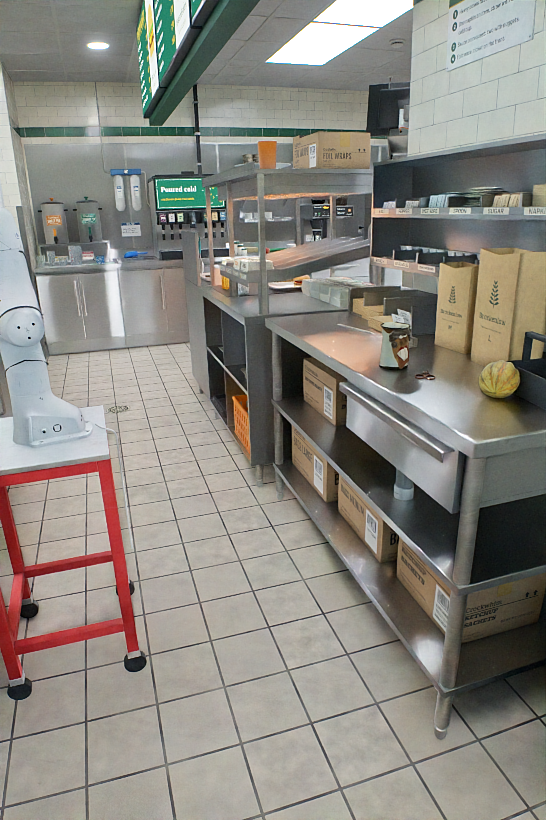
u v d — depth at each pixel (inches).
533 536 56.81
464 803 50.66
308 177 94.17
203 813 50.60
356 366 65.45
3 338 57.44
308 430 86.14
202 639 72.53
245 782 53.51
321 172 93.39
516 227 73.27
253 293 124.61
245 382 109.69
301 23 158.24
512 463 49.26
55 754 56.62
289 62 200.04
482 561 53.11
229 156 245.04
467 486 46.61
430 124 88.79
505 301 58.94
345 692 63.75
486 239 79.41
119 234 241.96
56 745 57.65
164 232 229.25
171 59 102.85
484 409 50.63
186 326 233.34
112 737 58.60
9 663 61.01
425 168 91.41
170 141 235.72
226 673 66.95
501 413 49.54
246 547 92.52
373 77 227.11
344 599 79.41
